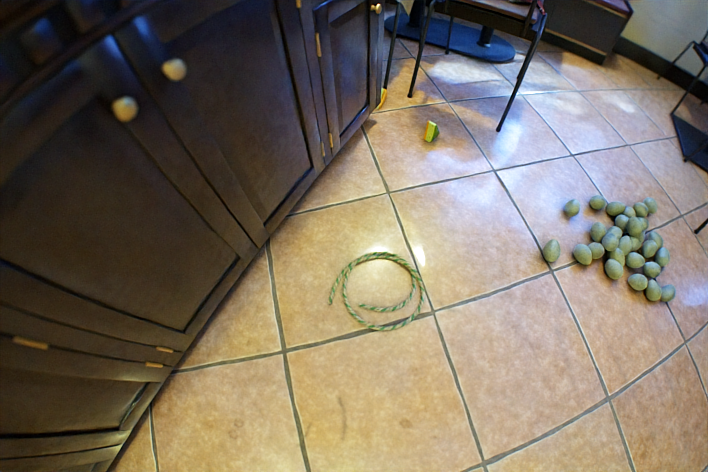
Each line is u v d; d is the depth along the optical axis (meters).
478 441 0.641
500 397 0.692
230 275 0.750
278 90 0.598
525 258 0.892
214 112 0.476
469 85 1.358
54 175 0.275
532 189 1.029
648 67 1.598
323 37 0.633
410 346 0.775
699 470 0.480
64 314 0.345
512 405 0.679
